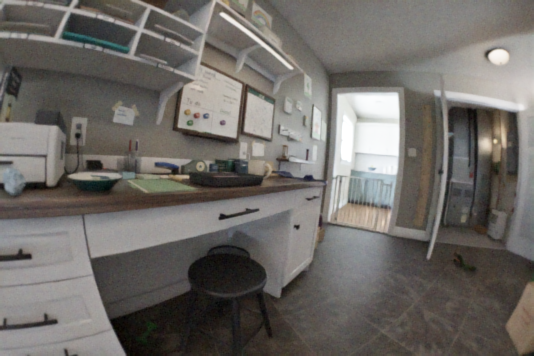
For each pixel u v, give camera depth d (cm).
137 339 54.5
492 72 111.8
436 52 143.9
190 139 102.8
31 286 14.9
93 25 35.0
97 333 25.9
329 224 285.3
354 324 82.1
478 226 208.7
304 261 132.8
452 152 275.8
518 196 111.7
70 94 47.5
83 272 26.5
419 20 109.7
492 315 44.2
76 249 25.8
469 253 141.6
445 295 87.0
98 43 35.4
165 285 92.9
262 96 148.7
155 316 75.8
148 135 82.2
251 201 73.1
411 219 218.4
